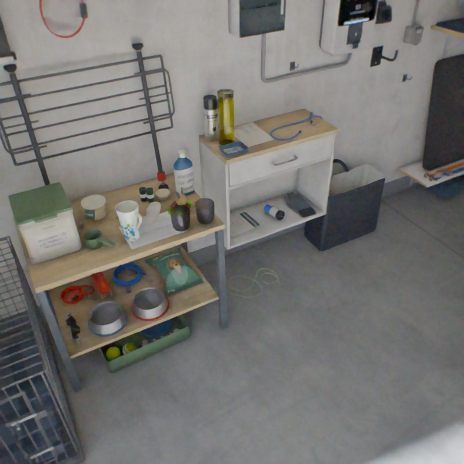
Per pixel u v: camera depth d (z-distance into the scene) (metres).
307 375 2.111
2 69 1.673
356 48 2.248
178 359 2.194
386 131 2.866
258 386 2.071
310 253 2.776
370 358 2.176
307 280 2.595
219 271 2.090
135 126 2.043
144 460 1.821
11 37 1.632
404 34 2.500
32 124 1.827
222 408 1.990
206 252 2.683
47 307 1.734
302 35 2.201
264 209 2.555
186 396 2.039
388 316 2.376
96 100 1.842
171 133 2.148
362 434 1.886
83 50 1.770
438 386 2.052
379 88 2.636
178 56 1.963
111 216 1.987
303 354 2.202
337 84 2.470
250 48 2.106
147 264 2.398
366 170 2.826
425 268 2.653
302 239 2.882
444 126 3.000
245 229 2.451
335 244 2.801
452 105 2.954
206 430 1.913
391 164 3.070
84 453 1.848
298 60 2.267
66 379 2.120
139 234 1.854
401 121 2.883
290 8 2.094
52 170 1.969
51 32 1.645
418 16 2.484
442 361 2.155
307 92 2.402
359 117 2.685
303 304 2.454
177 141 2.187
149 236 1.872
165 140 2.153
